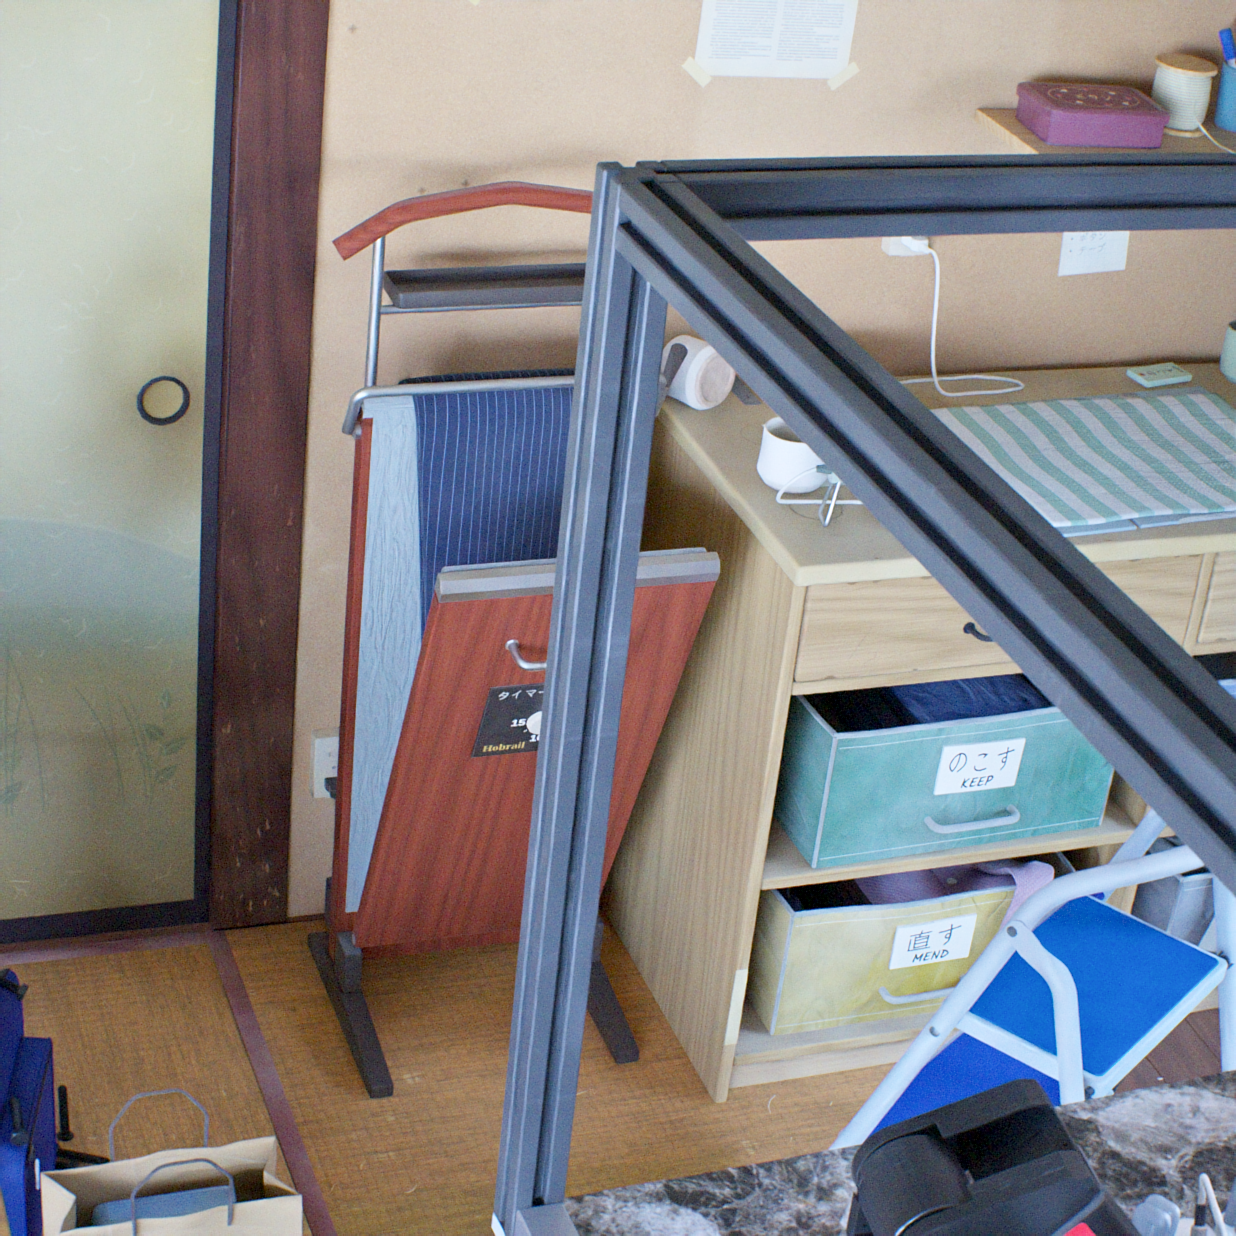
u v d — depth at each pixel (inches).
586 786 66.23
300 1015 132.68
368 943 130.66
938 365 136.56
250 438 124.60
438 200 116.09
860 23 124.90
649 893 136.26
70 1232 98.98
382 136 119.59
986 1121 54.21
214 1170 104.90
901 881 132.99
